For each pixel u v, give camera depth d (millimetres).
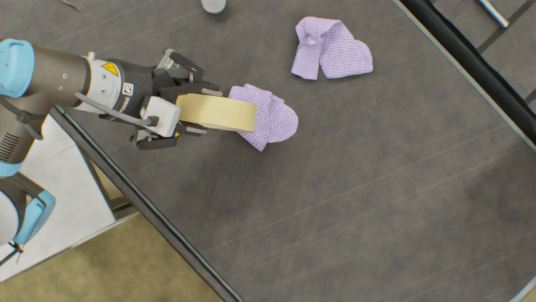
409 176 1181
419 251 1179
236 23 1186
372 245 1179
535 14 1193
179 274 2074
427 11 1239
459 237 1179
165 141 991
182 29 1186
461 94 1184
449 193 1181
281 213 1180
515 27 1193
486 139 1182
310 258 1179
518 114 1259
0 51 822
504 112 1195
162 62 951
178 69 1185
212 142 1182
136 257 2075
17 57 801
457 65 1193
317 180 1181
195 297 2073
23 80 809
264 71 1184
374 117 1183
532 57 1185
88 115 1183
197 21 1186
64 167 1287
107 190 2079
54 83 833
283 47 1185
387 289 1178
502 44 1192
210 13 1166
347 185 1181
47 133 1288
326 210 1180
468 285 1178
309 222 1180
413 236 1179
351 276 1178
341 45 1177
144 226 2077
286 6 1186
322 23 1155
